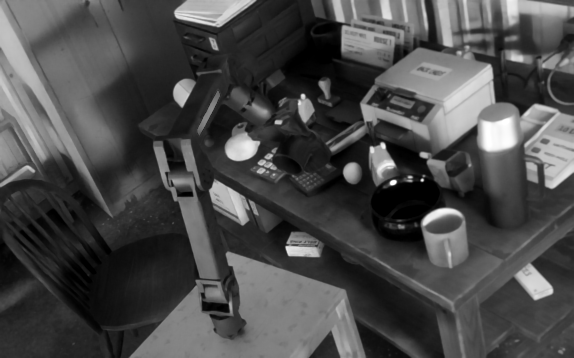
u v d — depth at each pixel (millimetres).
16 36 2941
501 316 1790
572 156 1531
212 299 1550
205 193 1449
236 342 1575
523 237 1472
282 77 1596
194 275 2281
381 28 2002
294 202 1837
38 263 2231
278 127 2112
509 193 1440
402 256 1563
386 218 1542
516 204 1457
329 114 2031
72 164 3565
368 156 1853
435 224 1509
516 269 1561
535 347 1736
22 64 3160
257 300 1642
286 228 2343
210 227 1470
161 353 1640
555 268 1829
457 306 1438
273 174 1928
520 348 1730
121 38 3153
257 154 2055
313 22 2292
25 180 2331
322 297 1571
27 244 2249
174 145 1405
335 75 2193
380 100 1796
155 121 2429
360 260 1754
